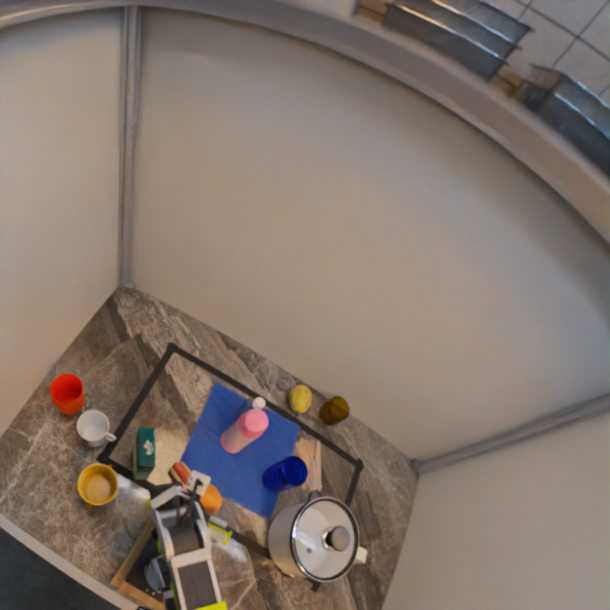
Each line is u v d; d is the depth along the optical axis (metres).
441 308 0.457
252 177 0.519
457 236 0.332
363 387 0.795
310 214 0.512
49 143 0.428
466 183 0.258
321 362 0.836
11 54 0.255
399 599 0.675
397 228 0.410
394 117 0.262
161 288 0.993
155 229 0.792
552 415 0.366
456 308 0.430
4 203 0.442
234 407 0.927
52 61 0.305
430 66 0.057
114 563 0.802
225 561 0.796
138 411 0.927
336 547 0.595
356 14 0.337
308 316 0.738
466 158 0.230
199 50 0.335
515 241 0.254
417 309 0.504
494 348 0.411
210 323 1.004
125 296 1.057
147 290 1.040
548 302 0.263
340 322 0.684
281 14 0.074
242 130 0.440
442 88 0.061
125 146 0.582
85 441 0.860
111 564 0.801
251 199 0.565
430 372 0.589
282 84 0.324
